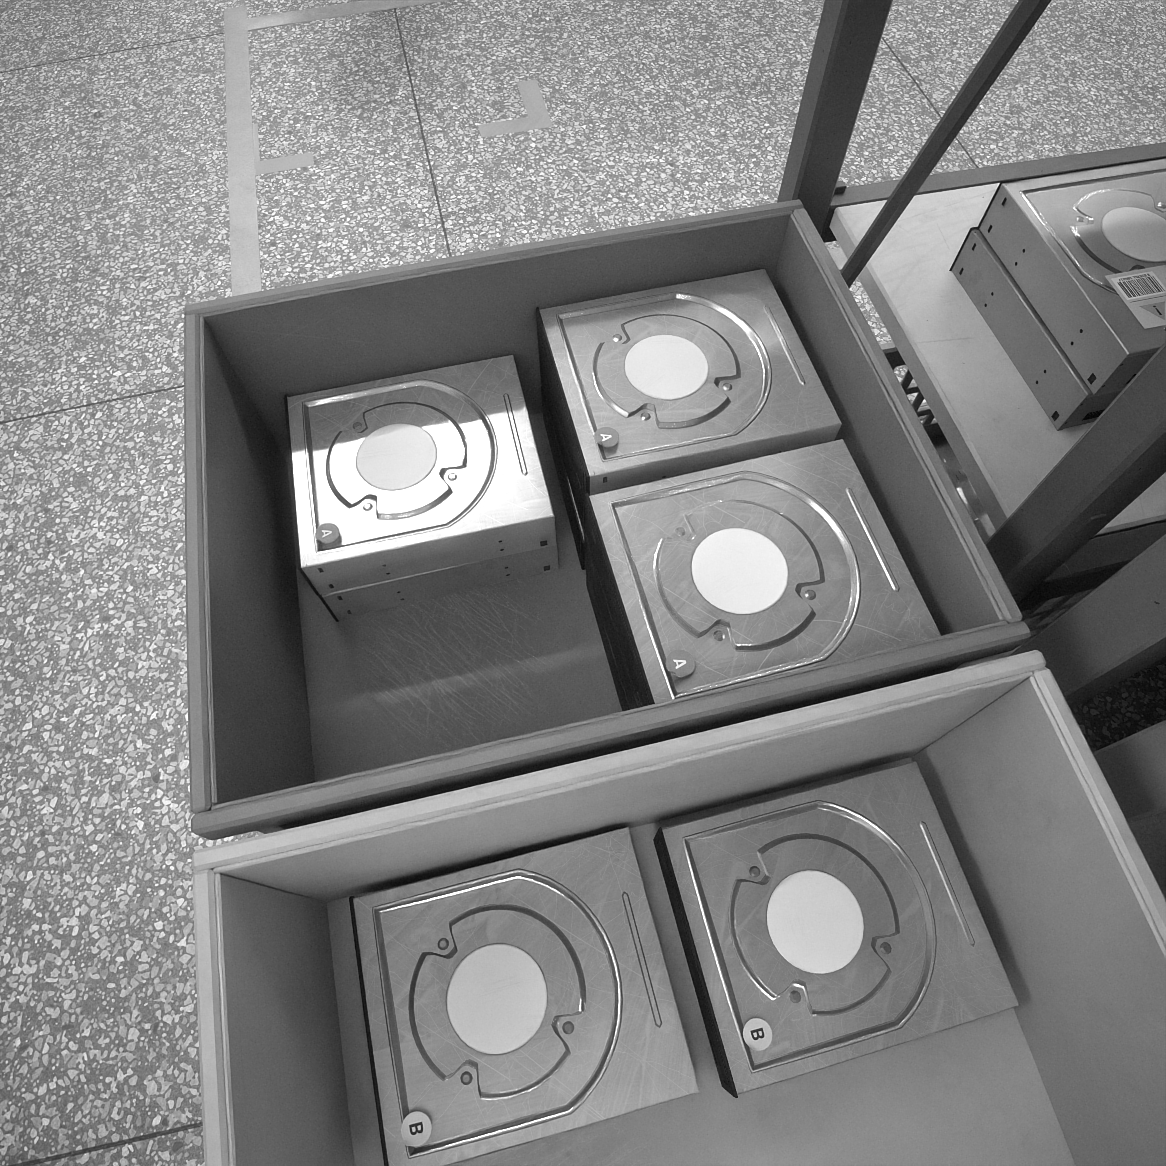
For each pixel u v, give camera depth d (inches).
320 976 17.73
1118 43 64.65
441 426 21.89
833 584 17.94
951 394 22.73
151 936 34.38
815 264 20.35
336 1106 16.77
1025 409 22.49
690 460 19.66
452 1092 16.37
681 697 16.68
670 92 61.08
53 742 38.29
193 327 19.30
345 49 64.09
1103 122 59.68
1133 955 13.82
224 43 64.78
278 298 19.81
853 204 26.55
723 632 17.42
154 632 40.89
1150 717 38.58
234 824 14.07
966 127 59.22
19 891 35.19
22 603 41.67
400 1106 16.17
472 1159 17.08
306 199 55.73
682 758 14.60
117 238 54.20
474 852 17.96
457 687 21.96
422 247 53.41
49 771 37.65
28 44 65.42
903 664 15.33
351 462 21.37
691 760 14.61
